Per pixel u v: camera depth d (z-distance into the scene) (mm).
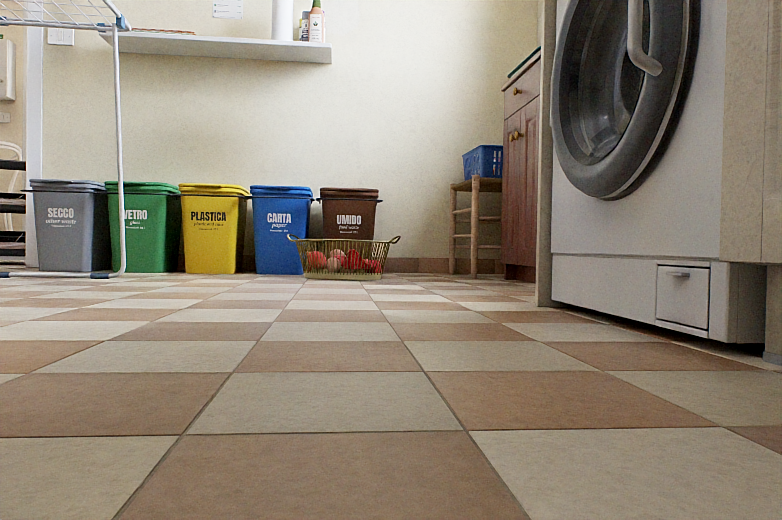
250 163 2920
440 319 1072
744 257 661
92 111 2833
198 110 2887
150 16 2852
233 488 313
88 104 2831
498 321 1061
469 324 1010
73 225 2473
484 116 3043
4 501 292
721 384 584
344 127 2966
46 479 320
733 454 381
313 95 2946
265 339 808
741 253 666
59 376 564
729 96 691
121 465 343
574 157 1108
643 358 719
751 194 652
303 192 2557
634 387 564
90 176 2839
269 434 405
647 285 920
